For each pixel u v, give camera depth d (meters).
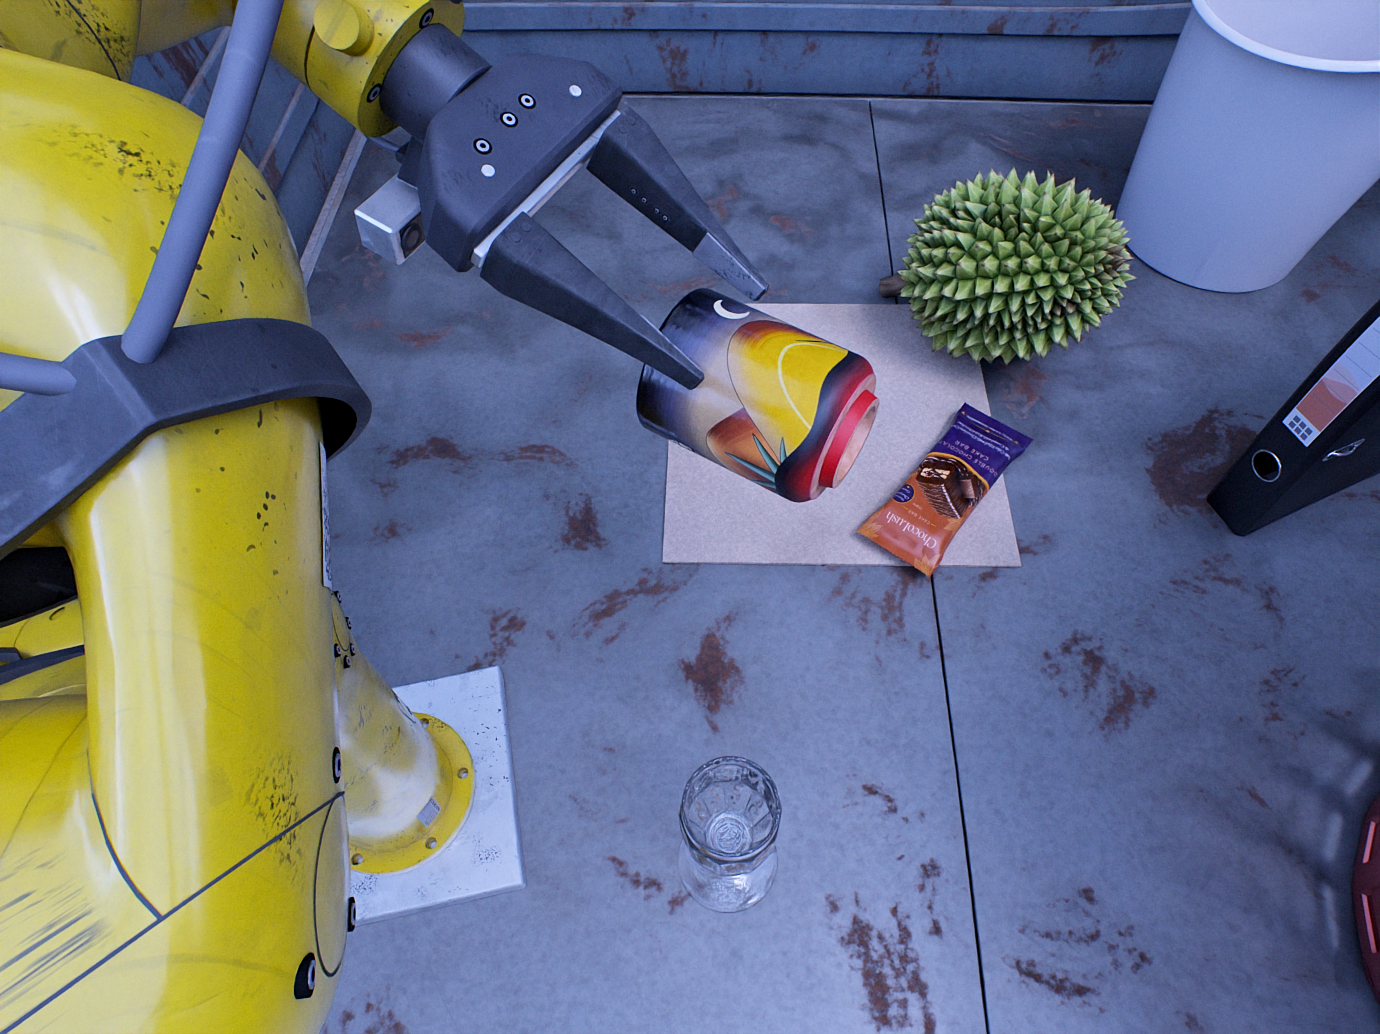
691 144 1.136
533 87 0.392
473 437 0.877
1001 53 1.131
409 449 0.869
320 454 0.181
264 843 0.145
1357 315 0.964
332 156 1.085
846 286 0.991
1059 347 0.939
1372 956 0.604
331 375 0.159
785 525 0.813
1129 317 0.963
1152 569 0.791
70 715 0.155
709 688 0.731
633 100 1.191
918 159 1.117
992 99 1.195
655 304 0.978
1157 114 0.922
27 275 0.124
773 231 1.043
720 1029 0.597
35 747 0.147
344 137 1.117
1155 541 0.807
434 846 0.647
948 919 0.634
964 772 0.692
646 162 0.417
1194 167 0.889
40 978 0.128
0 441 0.124
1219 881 0.646
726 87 1.184
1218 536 0.809
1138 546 0.804
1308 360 0.929
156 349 0.123
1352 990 0.612
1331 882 0.646
